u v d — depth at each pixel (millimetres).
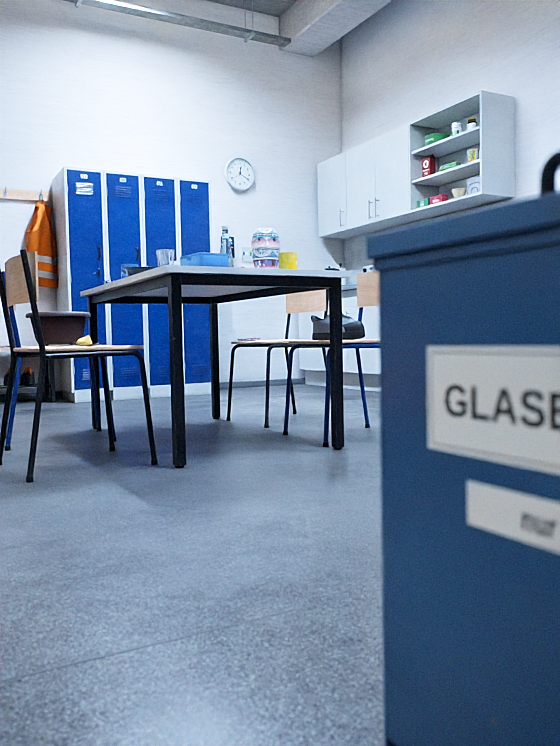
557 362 395
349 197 6203
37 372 5533
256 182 6414
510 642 437
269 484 2177
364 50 6454
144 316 5423
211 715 851
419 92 5791
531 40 4739
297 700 882
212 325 3915
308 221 6700
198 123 6117
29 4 5404
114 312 5305
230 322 6338
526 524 421
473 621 466
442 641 495
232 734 810
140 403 5028
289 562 1421
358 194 6077
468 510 465
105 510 1888
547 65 4631
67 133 5578
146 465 2549
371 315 5565
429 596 506
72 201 5123
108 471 2448
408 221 5888
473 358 455
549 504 405
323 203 6596
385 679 560
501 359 433
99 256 5201
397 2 5996
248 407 4579
